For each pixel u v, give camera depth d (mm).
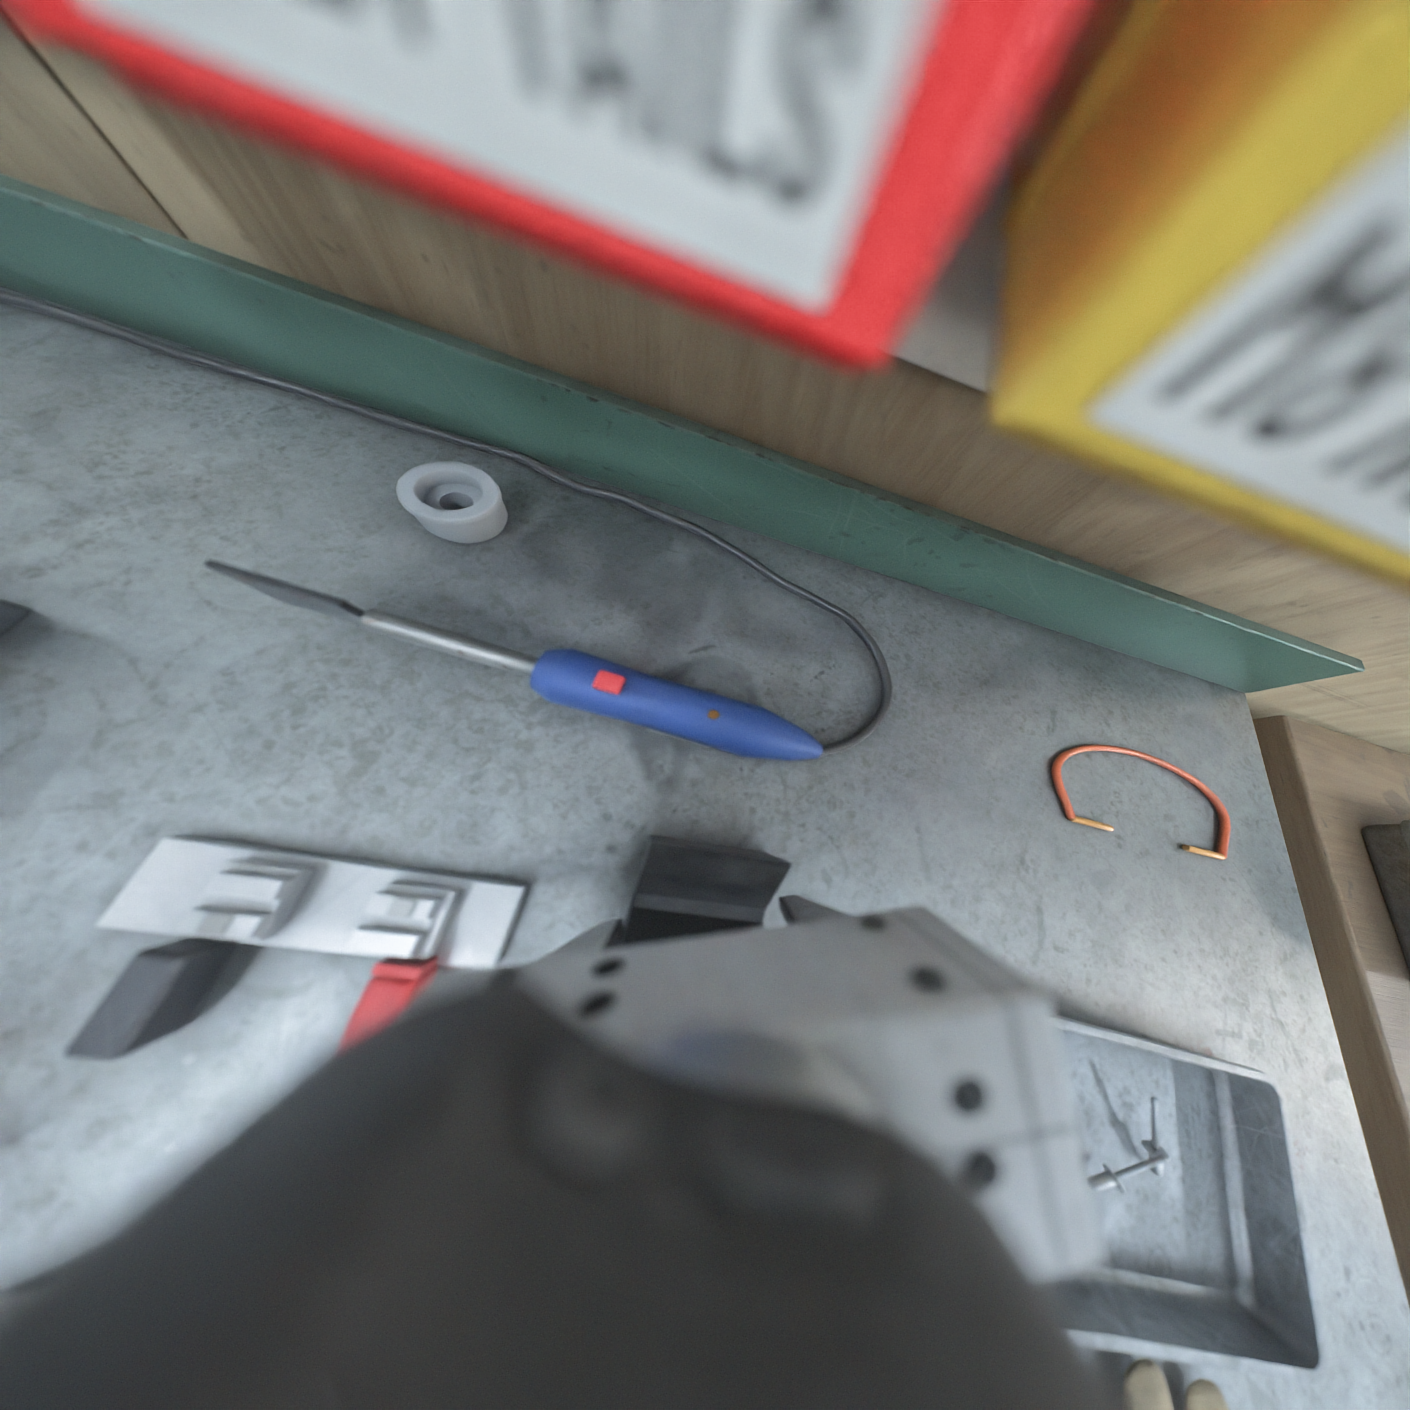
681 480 246
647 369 215
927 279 148
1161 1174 183
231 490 208
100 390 212
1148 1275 175
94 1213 123
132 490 198
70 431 201
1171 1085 205
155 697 171
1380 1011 251
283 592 157
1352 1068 250
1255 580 258
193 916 135
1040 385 52
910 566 274
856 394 205
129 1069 134
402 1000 139
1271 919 257
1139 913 238
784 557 274
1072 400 53
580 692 177
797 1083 58
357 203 175
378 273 199
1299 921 261
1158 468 59
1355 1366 181
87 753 160
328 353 215
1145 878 247
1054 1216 68
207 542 197
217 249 204
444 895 156
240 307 201
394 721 187
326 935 150
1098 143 56
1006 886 225
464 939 159
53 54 152
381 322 194
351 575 207
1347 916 272
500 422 234
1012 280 68
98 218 179
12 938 138
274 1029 144
